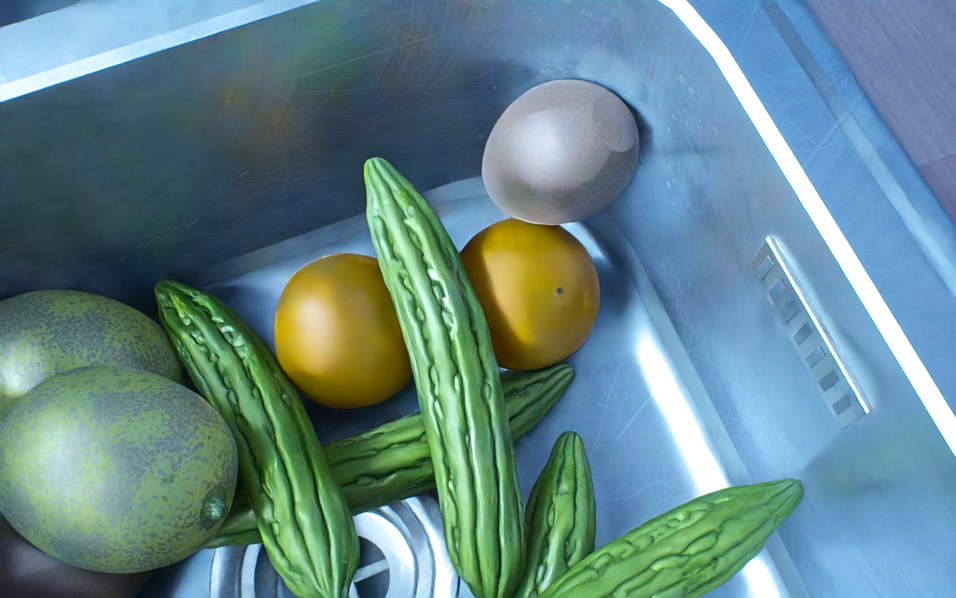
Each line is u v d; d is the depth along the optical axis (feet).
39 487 0.942
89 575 1.092
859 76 0.939
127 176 1.132
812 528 1.100
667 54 1.035
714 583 1.044
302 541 0.995
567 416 1.326
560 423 1.322
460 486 1.098
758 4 0.970
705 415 1.279
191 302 1.264
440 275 1.116
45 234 1.170
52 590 1.075
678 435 1.303
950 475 0.794
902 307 0.824
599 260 1.415
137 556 0.964
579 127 1.067
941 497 0.818
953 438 0.780
